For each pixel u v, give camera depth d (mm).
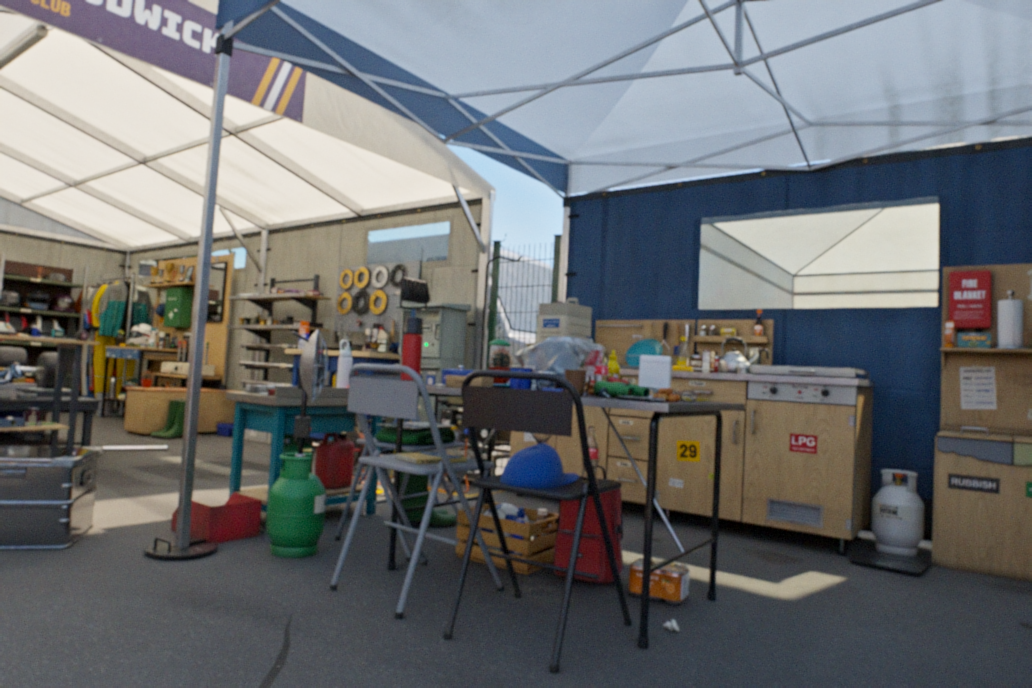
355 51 3354
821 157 3929
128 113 5393
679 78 3753
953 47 3130
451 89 3863
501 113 3597
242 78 3593
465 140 4049
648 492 1958
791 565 2938
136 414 6348
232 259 7429
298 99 3884
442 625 2023
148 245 8818
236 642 1810
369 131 4329
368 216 6237
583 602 2311
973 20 2976
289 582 2342
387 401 2186
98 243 8870
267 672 1645
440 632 1972
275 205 6693
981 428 2993
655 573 2359
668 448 3675
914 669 1862
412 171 5395
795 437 3287
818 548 3283
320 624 1977
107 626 1855
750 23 2962
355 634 1919
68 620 1875
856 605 2417
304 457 2684
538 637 1975
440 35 3257
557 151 4837
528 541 2597
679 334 4252
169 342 7661
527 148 4575
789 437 3304
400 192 5838
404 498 2990
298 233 6876
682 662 1847
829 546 3337
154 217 7836
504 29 3220
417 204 5845
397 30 3225
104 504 3360
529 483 1928
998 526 2904
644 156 4625
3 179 7579
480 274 5348
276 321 6686
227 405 6945
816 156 3946
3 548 2483
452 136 3799
